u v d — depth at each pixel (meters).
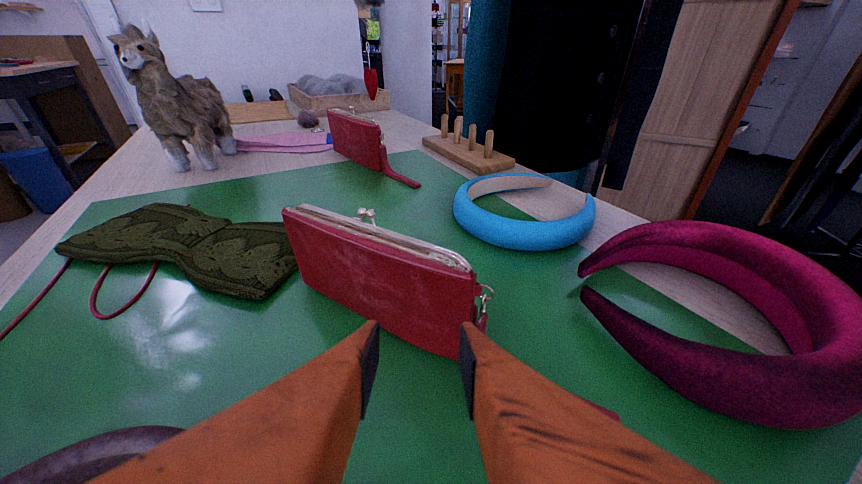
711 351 0.160
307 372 0.082
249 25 0.974
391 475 0.147
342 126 0.503
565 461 0.054
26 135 2.990
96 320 0.228
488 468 0.073
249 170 0.489
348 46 1.131
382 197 0.404
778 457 0.153
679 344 0.169
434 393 0.181
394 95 1.318
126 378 0.189
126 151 0.571
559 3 0.536
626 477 0.051
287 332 0.218
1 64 2.224
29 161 2.073
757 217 2.213
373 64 4.674
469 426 0.166
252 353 0.204
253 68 1.028
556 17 0.546
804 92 3.082
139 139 0.639
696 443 0.159
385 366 0.196
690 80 1.462
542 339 0.213
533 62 0.561
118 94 4.234
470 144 0.520
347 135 0.501
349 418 0.078
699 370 0.161
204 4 0.899
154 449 0.054
